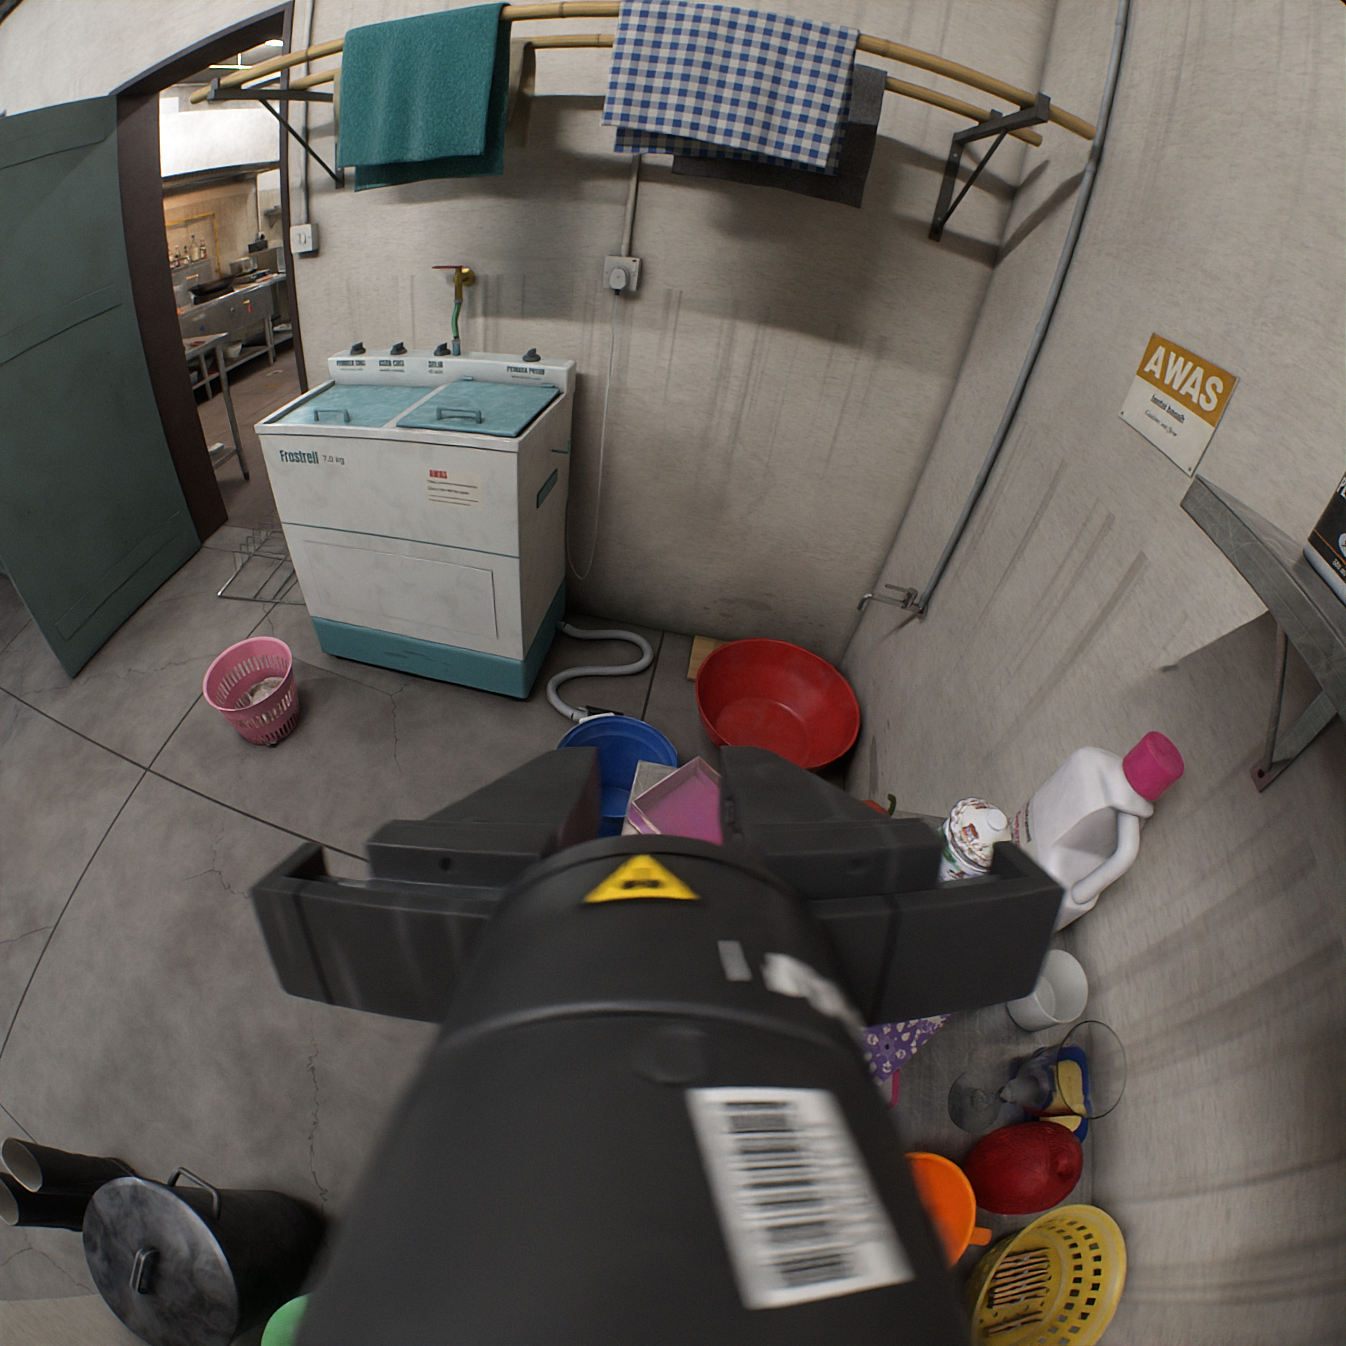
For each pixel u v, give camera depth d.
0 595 1.771
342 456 1.214
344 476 1.255
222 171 2.810
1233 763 0.383
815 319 1.242
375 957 0.087
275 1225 0.573
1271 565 0.206
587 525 1.819
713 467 1.603
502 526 1.301
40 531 1.235
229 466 2.707
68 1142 0.592
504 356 1.368
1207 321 0.400
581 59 0.822
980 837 0.505
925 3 0.564
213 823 1.315
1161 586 0.533
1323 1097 0.146
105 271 1.078
